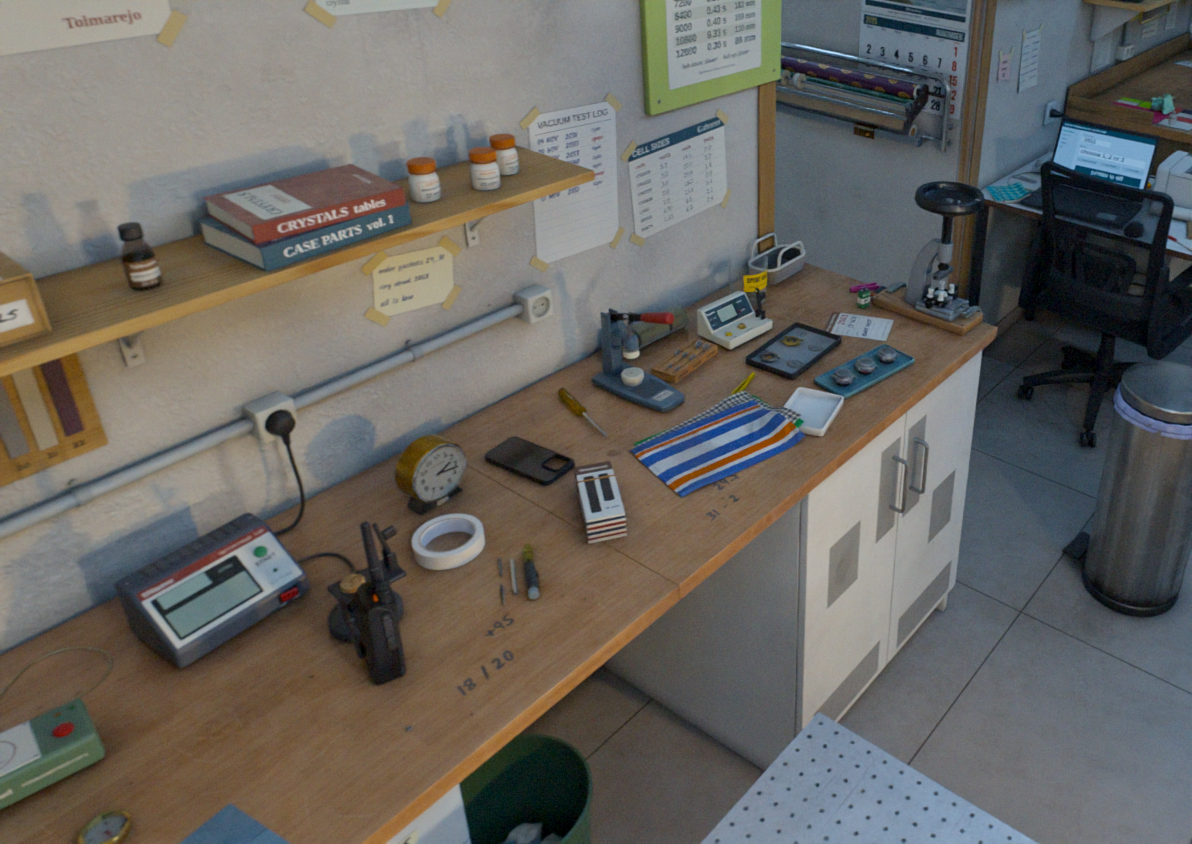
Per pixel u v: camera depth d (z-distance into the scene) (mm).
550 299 1919
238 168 1405
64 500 1319
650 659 2318
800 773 1240
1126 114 3887
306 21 1426
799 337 2219
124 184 1292
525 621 1426
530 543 1573
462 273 1779
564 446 1808
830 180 3754
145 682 1292
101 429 1346
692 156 2209
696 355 2096
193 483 1479
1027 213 3398
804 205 3868
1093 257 3253
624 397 1953
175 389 1419
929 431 2203
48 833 1104
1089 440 3420
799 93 3491
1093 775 2259
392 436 1753
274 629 1384
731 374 2068
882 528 2137
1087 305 3322
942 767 2254
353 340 1635
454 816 1255
